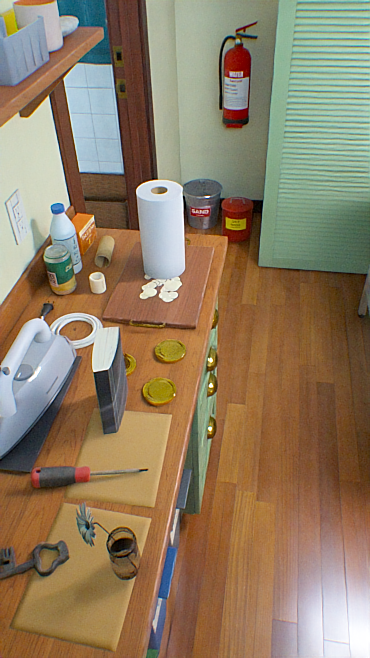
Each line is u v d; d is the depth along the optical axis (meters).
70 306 1.296
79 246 1.450
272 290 2.787
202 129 3.127
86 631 0.737
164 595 1.200
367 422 2.109
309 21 2.119
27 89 0.824
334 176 2.533
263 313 2.645
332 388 2.252
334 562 1.689
